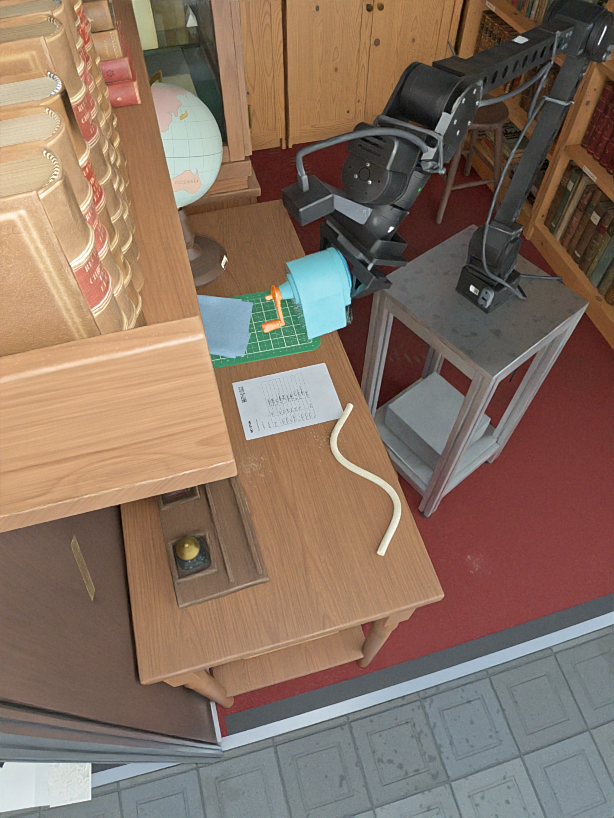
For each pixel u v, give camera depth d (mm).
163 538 841
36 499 294
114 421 257
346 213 606
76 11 349
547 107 894
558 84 869
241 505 838
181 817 1272
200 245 1175
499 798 1288
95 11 470
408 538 840
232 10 1013
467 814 1271
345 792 1301
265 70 2483
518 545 1650
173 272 407
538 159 939
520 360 1137
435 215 2536
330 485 891
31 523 314
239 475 901
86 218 230
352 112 2769
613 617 1525
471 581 1591
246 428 951
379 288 654
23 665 421
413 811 1277
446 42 2583
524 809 1276
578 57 754
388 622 932
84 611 598
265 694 1427
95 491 304
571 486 1759
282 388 998
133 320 289
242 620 773
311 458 918
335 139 517
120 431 265
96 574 676
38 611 476
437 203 2587
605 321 2086
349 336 2120
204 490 860
